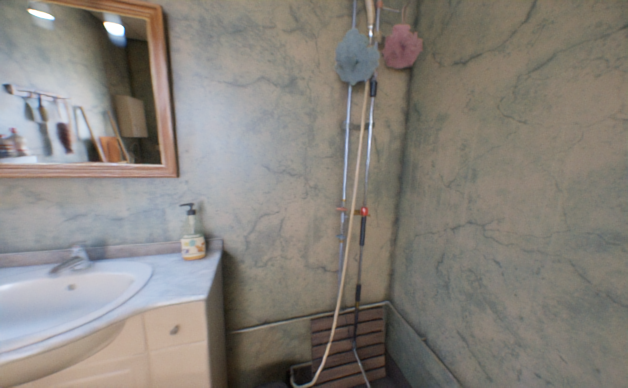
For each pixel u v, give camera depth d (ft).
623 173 1.532
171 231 2.998
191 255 2.802
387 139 3.684
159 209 2.910
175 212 2.971
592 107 1.667
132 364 2.110
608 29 1.584
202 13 2.669
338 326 4.083
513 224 2.195
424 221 3.359
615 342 1.581
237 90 2.923
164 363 2.195
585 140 1.705
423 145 3.348
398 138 3.740
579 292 1.754
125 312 1.887
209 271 2.572
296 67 3.080
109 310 1.876
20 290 2.217
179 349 2.213
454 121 2.821
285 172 3.297
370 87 3.119
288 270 3.595
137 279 2.317
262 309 3.586
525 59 2.071
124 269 2.502
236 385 3.698
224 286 3.341
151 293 2.144
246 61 2.892
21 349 1.510
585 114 1.703
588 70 1.683
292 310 3.748
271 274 3.523
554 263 1.898
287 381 3.942
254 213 3.274
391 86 3.536
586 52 1.691
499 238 2.325
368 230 3.896
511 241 2.215
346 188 3.629
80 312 2.374
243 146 3.066
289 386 3.924
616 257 1.569
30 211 2.541
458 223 2.794
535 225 2.022
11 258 2.516
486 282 2.466
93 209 2.707
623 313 1.544
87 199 2.672
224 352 3.375
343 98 3.348
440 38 3.006
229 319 3.457
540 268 1.993
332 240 3.727
